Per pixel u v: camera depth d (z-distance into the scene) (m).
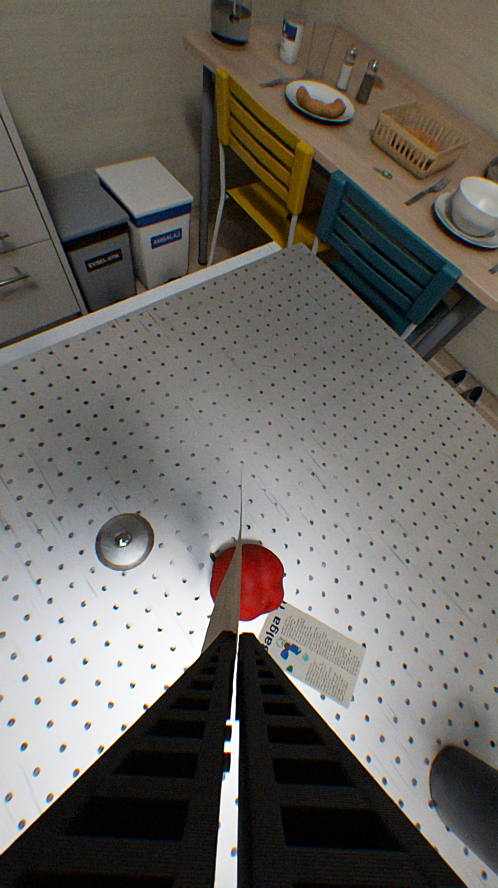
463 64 1.030
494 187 0.783
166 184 1.229
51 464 0.418
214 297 0.583
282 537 0.436
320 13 1.233
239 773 0.055
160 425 0.467
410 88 1.097
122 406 0.468
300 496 0.464
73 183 1.136
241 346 0.551
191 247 1.647
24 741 0.313
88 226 1.069
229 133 0.975
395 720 0.380
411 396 0.577
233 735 0.344
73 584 0.381
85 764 0.314
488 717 0.397
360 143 0.879
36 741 0.314
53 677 0.335
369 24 1.146
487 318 1.369
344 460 0.501
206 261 1.608
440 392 0.594
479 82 1.025
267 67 0.956
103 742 0.323
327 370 0.565
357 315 0.634
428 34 1.052
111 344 0.505
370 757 0.359
